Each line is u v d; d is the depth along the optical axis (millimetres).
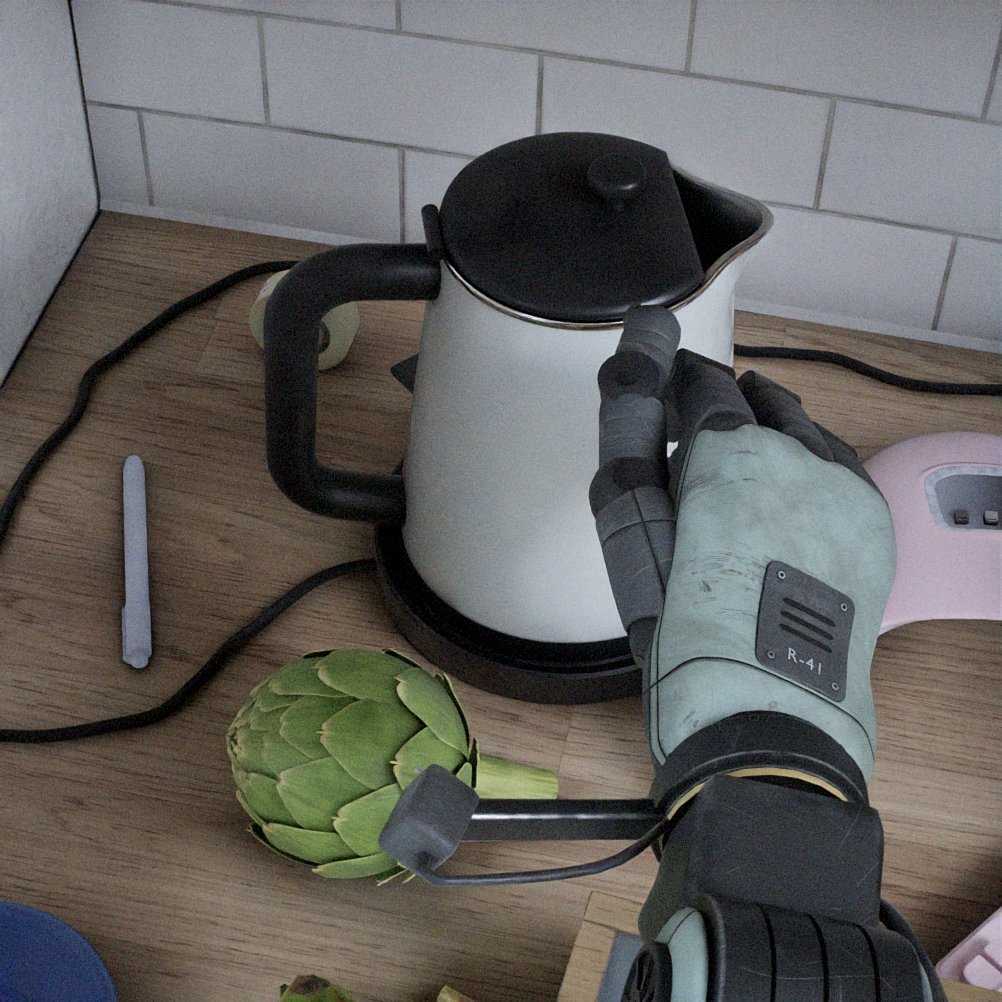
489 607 888
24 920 806
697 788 565
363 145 1072
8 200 1017
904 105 975
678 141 1023
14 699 905
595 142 837
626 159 795
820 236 1048
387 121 1056
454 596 899
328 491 900
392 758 784
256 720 796
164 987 807
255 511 987
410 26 1007
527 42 998
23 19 991
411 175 1080
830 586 620
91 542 971
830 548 628
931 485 925
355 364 1059
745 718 577
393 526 958
